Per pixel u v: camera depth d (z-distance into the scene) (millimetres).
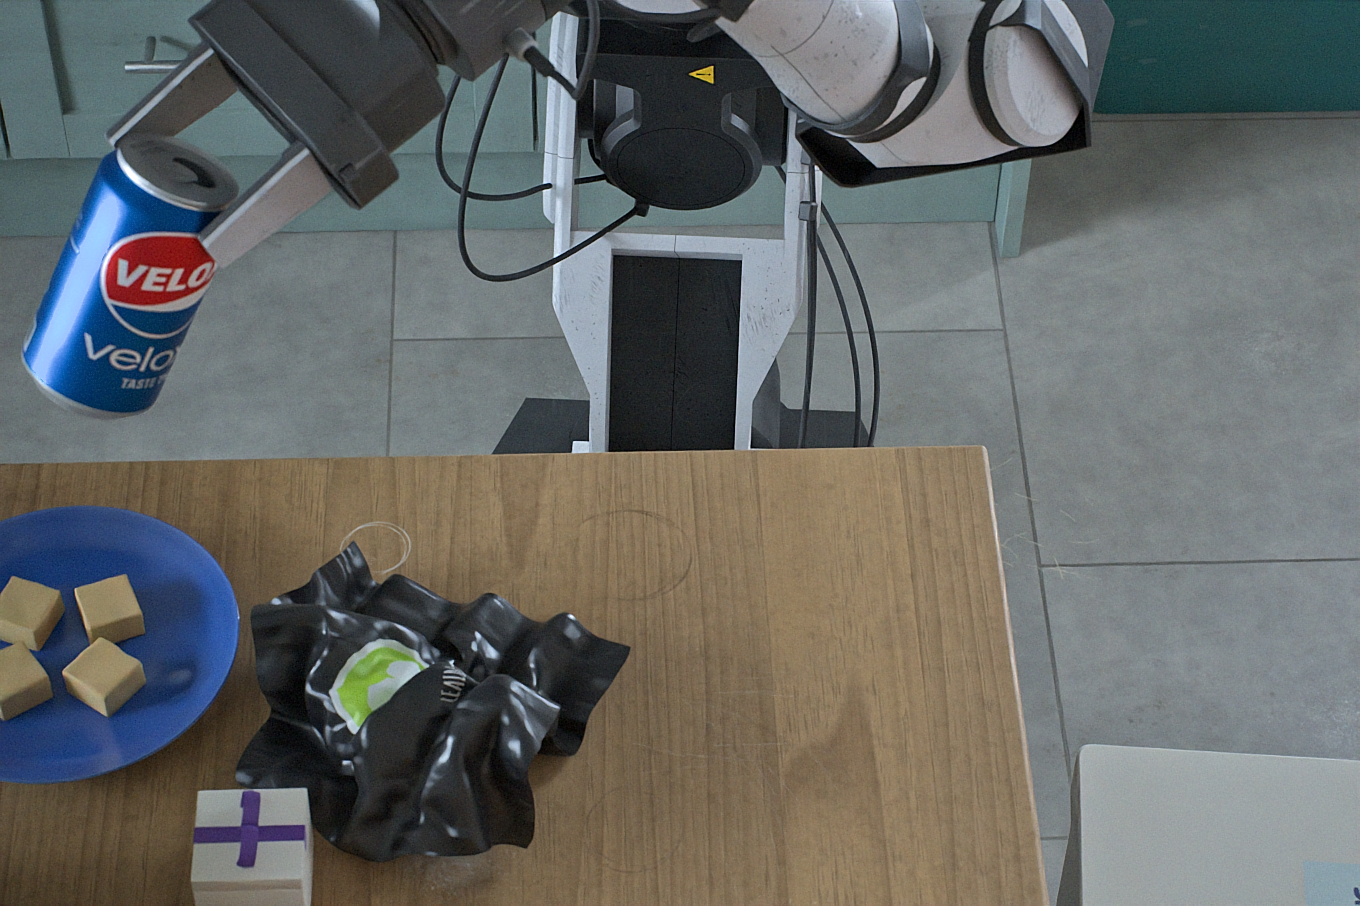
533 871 1497
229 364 2953
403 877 1493
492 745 1483
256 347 2969
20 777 1504
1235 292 3050
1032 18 1491
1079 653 2745
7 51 2812
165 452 2877
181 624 1582
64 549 1611
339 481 1660
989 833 1518
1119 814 1661
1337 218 3124
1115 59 3157
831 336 2997
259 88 1314
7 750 1525
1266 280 3062
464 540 1635
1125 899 1625
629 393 1998
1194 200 3136
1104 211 3122
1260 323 3023
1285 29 3135
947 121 1500
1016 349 2991
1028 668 2732
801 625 1602
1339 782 1679
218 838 1451
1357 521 2856
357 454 2881
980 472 1675
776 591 1617
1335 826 1660
